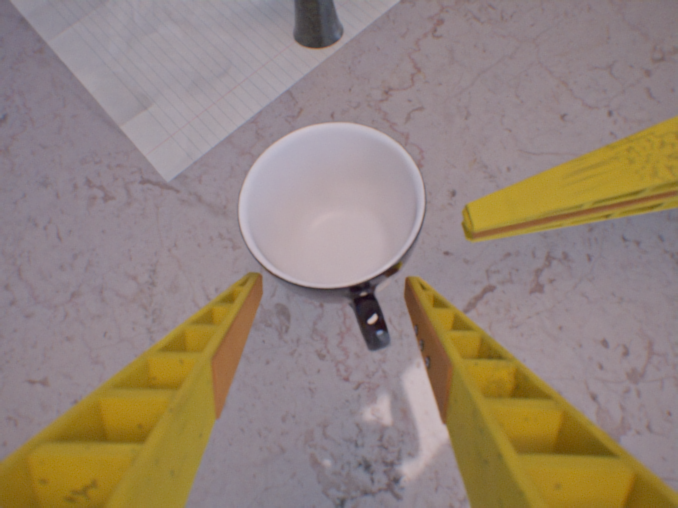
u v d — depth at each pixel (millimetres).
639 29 318
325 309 272
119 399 82
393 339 263
